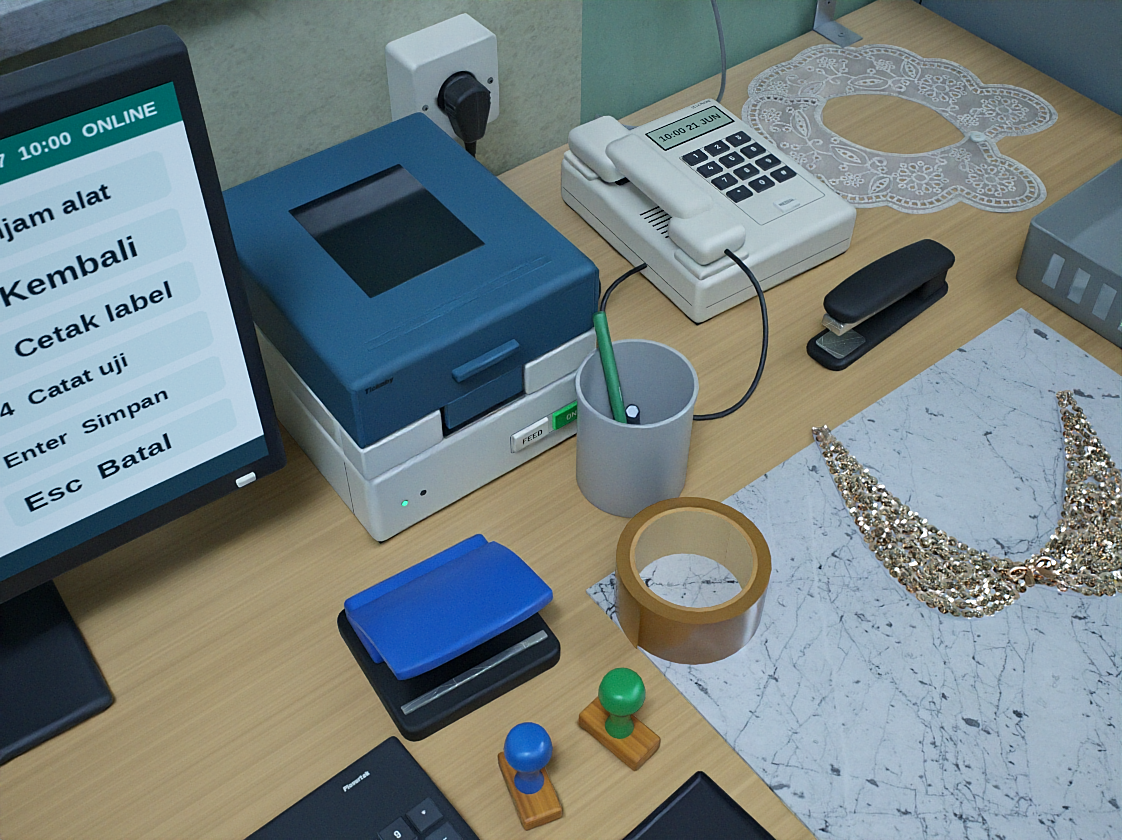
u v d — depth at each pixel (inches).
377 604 31.50
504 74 43.79
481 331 31.76
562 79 45.72
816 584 34.06
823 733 31.13
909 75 50.33
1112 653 32.68
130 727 31.28
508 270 32.83
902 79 50.07
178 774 30.47
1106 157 46.87
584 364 34.17
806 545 34.91
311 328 31.37
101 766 30.59
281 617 33.42
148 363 27.18
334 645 32.87
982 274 42.54
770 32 51.58
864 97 49.35
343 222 34.04
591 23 44.91
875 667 32.37
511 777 29.78
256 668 32.40
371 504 33.55
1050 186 45.71
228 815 29.79
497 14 41.95
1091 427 37.85
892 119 48.39
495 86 41.65
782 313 41.23
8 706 31.08
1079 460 36.84
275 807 29.92
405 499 34.17
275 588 34.03
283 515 35.66
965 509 35.77
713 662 32.45
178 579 34.21
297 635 33.06
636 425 32.71
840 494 36.00
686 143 44.04
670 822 29.60
